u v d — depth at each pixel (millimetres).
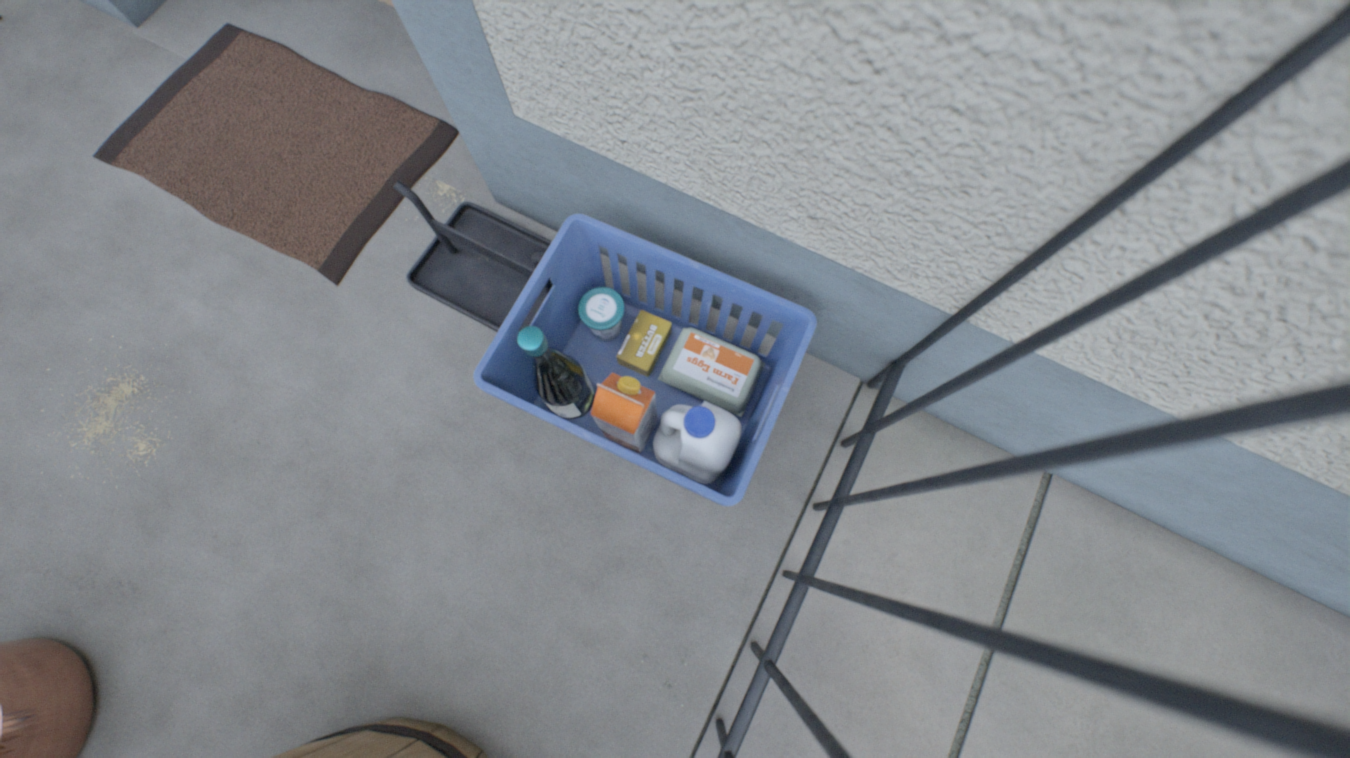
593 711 813
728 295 804
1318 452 571
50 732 749
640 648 837
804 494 903
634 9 500
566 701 817
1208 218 411
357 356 974
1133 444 276
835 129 508
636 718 810
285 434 934
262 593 861
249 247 1037
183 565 874
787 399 949
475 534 886
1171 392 600
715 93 542
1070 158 423
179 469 918
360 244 1034
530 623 848
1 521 894
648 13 496
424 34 692
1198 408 601
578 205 902
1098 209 440
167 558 877
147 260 1030
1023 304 592
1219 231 289
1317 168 349
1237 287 450
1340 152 336
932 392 604
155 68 1161
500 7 583
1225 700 177
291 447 928
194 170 1079
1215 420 235
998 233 522
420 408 947
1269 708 167
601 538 884
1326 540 701
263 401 951
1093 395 672
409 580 866
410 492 906
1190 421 246
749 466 697
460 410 945
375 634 844
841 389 954
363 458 922
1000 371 725
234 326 991
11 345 982
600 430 931
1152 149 387
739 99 533
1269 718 164
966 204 511
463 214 1047
